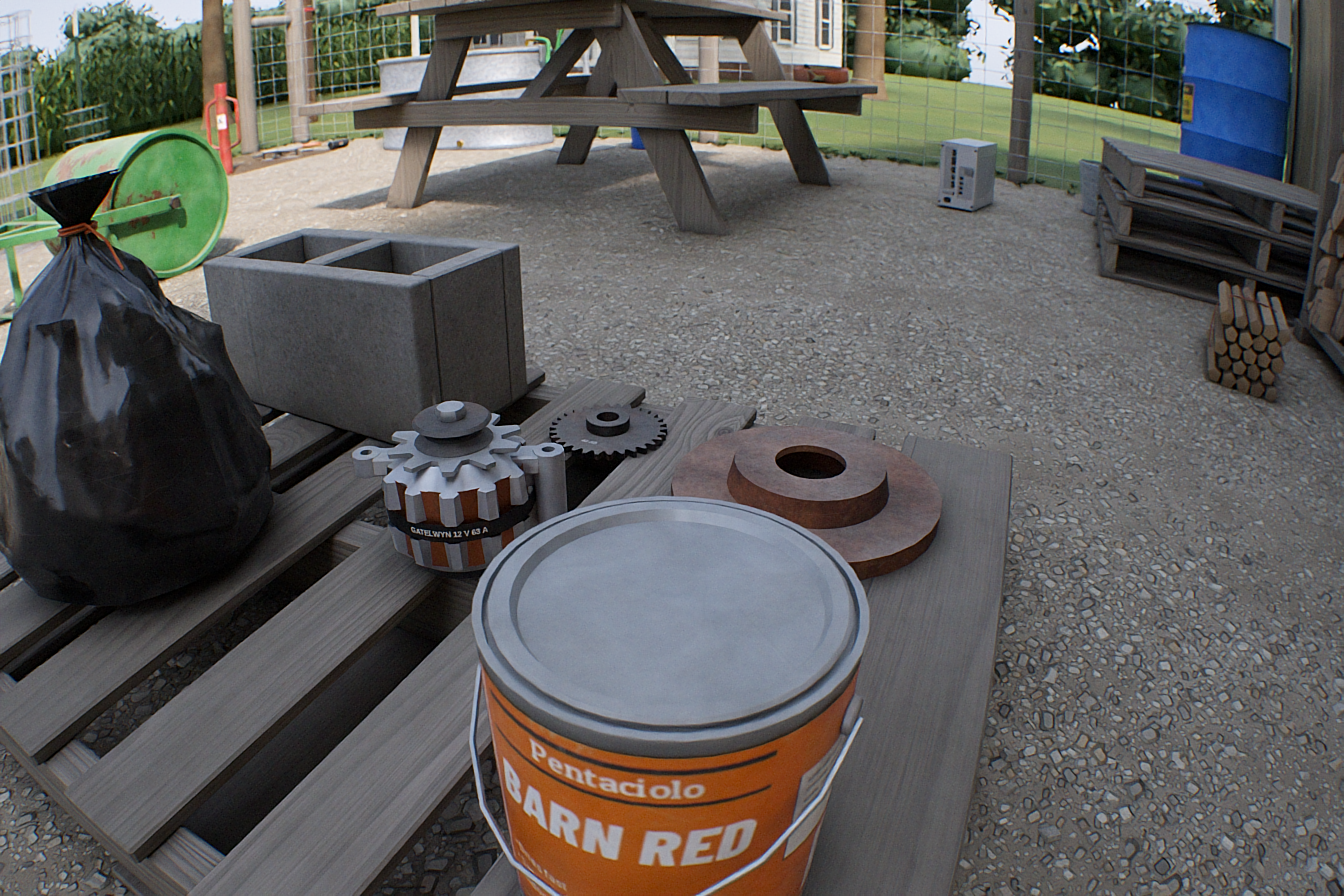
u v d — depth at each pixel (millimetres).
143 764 477
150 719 518
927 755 496
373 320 844
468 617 643
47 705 515
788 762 302
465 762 506
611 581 369
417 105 2654
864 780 482
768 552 387
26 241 1818
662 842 308
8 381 534
